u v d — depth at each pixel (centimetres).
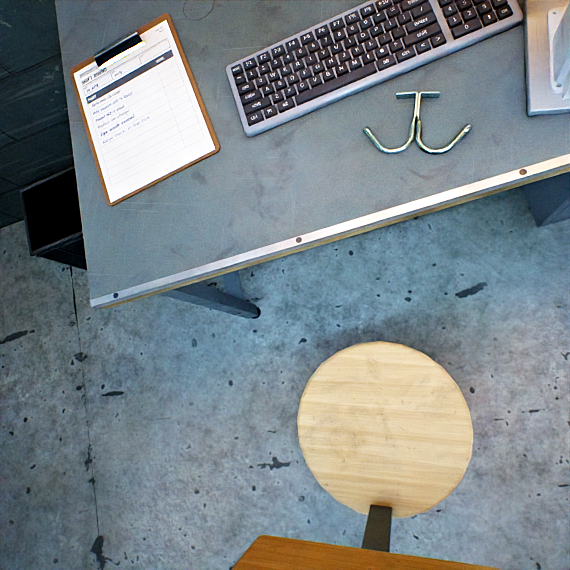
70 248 138.4
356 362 83.6
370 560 52.7
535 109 57.9
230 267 68.0
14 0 89.1
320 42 67.7
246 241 66.9
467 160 60.4
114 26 82.1
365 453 80.2
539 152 58.1
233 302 119.8
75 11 85.6
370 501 78.5
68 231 154.2
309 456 82.7
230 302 117.5
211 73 74.4
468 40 62.2
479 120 61.0
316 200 65.2
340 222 63.6
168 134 73.8
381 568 50.8
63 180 139.5
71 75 82.3
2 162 138.0
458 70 63.1
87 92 80.3
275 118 68.0
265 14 73.7
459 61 63.3
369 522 69.7
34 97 115.1
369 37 65.4
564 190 86.0
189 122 73.2
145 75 77.5
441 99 62.9
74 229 157.9
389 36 64.5
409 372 80.8
